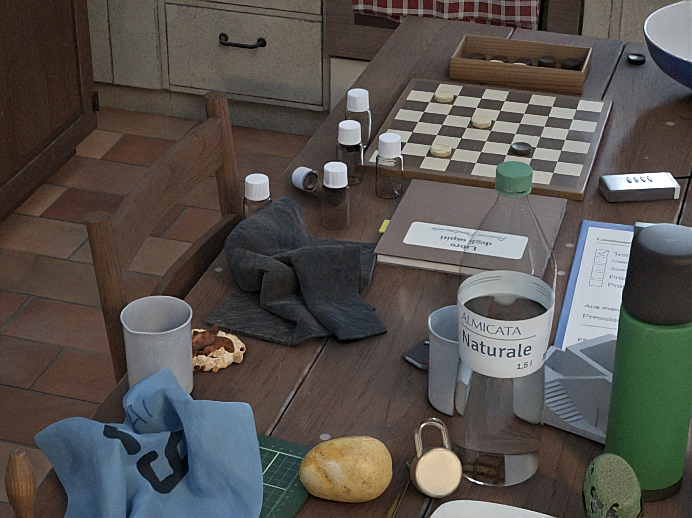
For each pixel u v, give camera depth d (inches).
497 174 52.57
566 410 60.66
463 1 134.41
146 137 152.49
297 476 58.02
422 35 96.75
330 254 67.80
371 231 74.78
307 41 145.61
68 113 140.69
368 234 74.52
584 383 59.93
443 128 83.84
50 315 123.88
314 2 143.41
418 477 56.36
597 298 69.20
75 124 142.15
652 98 88.55
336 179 73.48
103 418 61.39
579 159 80.62
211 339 64.98
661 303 52.74
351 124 77.87
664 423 55.15
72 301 125.73
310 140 83.55
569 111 85.83
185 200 140.98
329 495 55.98
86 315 123.91
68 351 119.31
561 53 92.10
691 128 85.08
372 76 91.12
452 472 56.77
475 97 87.42
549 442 60.15
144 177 67.87
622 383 55.17
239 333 66.71
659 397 54.56
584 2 134.58
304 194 78.09
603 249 73.05
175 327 62.74
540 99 87.22
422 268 71.57
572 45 95.43
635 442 55.78
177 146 70.58
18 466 49.18
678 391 54.58
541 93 87.94
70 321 123.11
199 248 72.93
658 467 56.15
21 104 131.84
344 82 145.83
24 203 140.35
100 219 62.57
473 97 87.42
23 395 114.19
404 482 57.95
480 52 93.51
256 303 68.61
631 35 134.82
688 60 83.76
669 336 53.26
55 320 123.23
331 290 67.90
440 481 56.61
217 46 148.88
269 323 67.13
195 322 67.59
